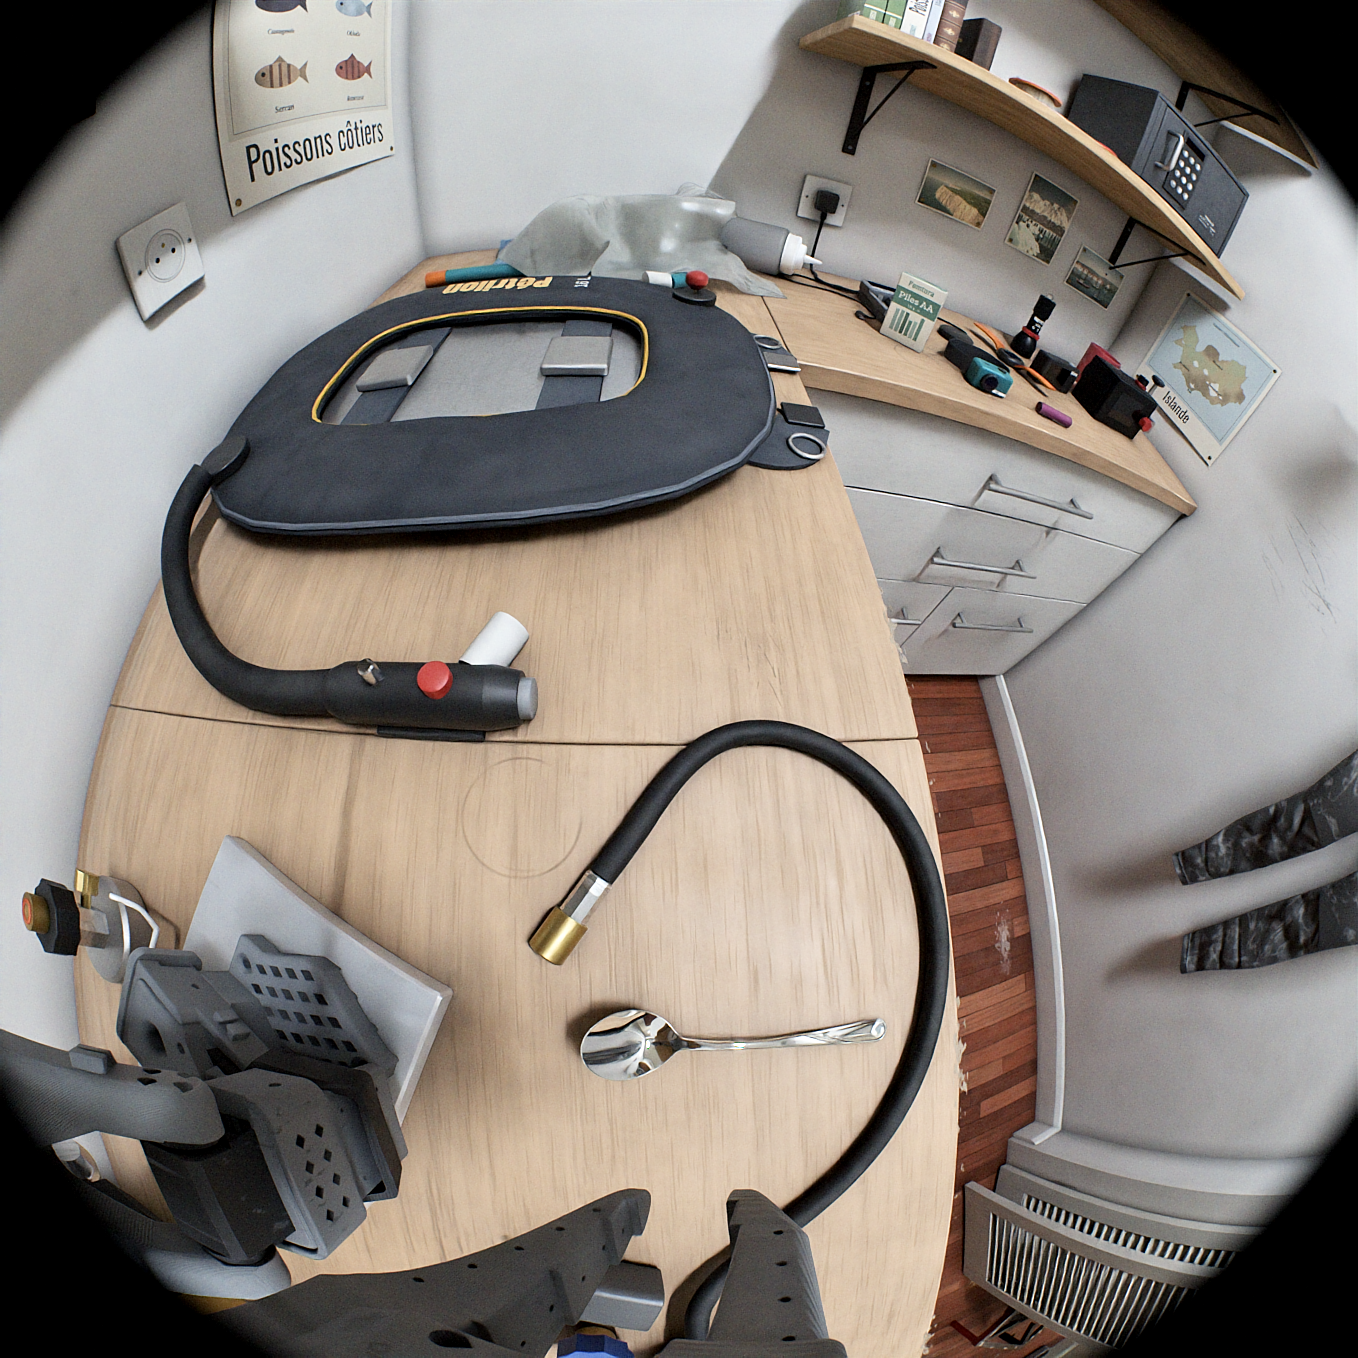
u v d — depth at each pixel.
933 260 0.631
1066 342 0.719
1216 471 0.499
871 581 0.303
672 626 0.267
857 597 0.295
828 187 0.529
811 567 0.302
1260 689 0.439
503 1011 0.165
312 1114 0.062
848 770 0.229
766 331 0.482
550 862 0.201
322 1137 0.060
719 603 0.279
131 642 0.211
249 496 0.242
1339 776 0.215
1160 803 0.660
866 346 0.507
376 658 0.236
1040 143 0.320
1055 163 0.370
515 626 0.228
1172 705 0.657
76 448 0.122
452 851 0.196
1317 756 0.295
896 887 0.210
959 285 0.667
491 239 0.596
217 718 0.203
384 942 0.170
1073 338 0.704
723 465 0.298
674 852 0.210
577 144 0.463
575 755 0.226
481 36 0.245
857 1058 0.167
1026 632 0.937
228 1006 0.096
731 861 0.210
